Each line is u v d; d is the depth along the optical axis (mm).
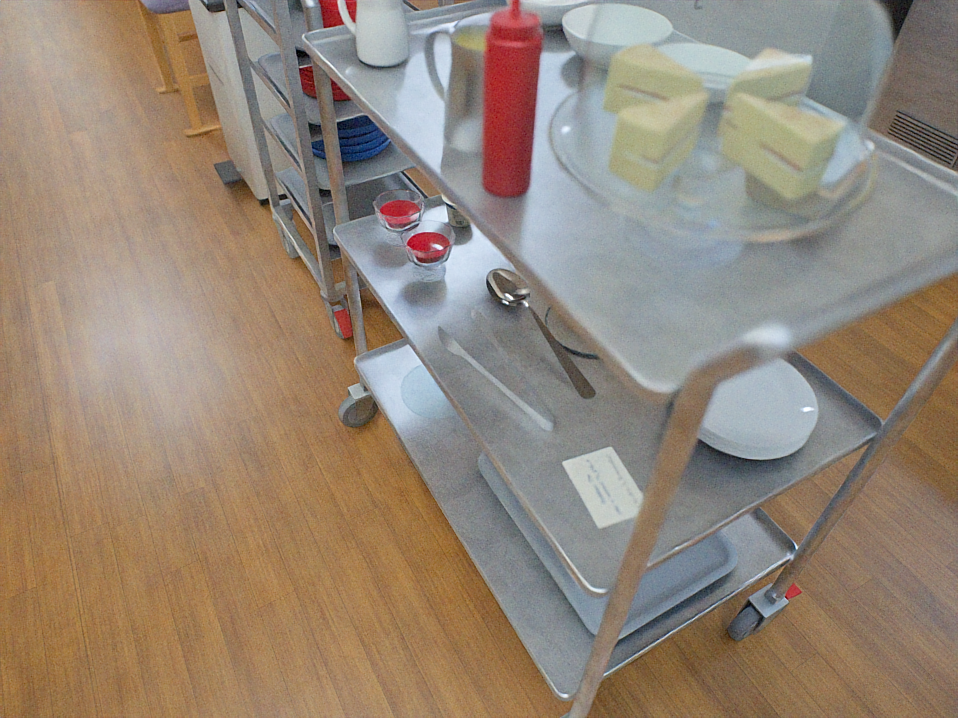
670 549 828
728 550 1180
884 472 1585
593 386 1011
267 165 1946
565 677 1050
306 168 1519
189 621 1327
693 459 921
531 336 1083
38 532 1457
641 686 1252
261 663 1273
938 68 2054
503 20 631
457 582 1388
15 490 1529
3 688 1238
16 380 1757
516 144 699
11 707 1216
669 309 620
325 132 1138
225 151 2566
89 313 1936
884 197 752
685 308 622
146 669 1264
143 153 2550
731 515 841
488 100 679
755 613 1249
